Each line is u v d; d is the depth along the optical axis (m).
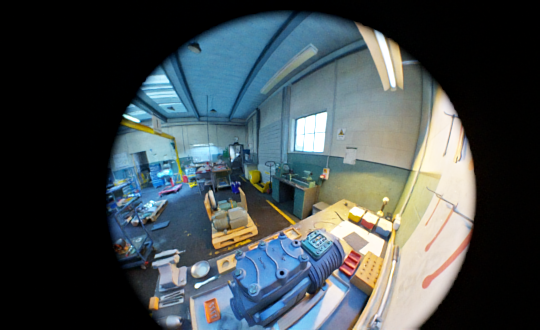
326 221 0.972
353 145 1.600
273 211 2.647
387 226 0.752
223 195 3.394
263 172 4.639
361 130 1.416
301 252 0.223
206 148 5.249
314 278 0.261
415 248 0.249
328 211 1.151
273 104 3.173
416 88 0.593
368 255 0.511
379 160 1.326
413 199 0.557
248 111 4.698
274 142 3.552
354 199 1.811
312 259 0.297
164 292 0.251
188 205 2.546
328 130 1.902
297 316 0.255
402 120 0.905
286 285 0.185
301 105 2.249
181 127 3.909
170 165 4.112
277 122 3.145
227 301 0.326
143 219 1.398
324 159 2.164
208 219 2.091
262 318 0.150
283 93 2.405
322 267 0.290
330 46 1.032
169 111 2.645
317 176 2.364
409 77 0.587
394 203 1.257
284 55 1.378
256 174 4.653
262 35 0.852
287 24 0.650
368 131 1.334
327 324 0.269
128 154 2.343
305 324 0.275
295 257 0.207
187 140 4.388
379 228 0.774
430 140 0.405
